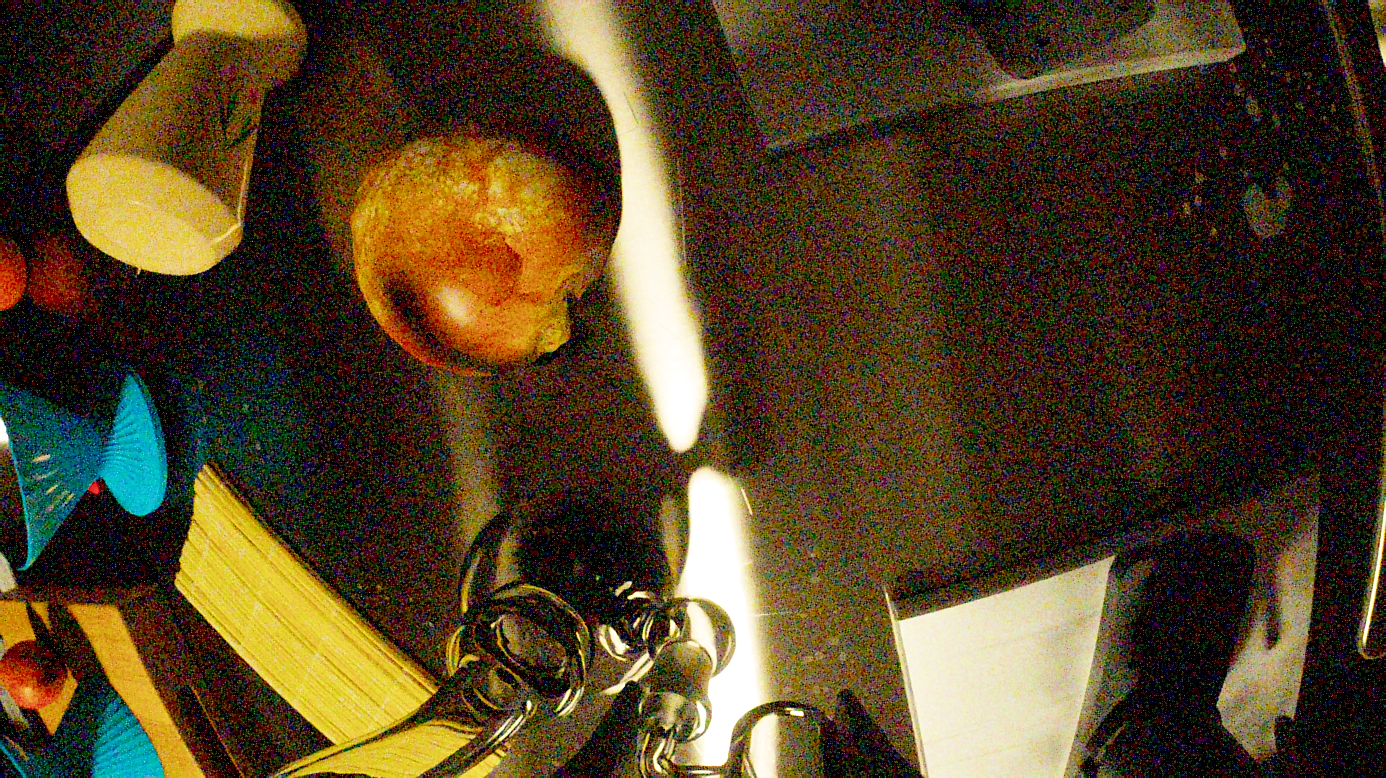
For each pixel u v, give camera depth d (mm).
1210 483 187
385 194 152
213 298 240
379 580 250
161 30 1196
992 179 183
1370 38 137
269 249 229
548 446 223
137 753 262
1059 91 173
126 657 256
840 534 213
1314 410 174
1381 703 185
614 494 223
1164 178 172
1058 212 181
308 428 241
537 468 226
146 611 270
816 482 211
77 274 260
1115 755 171
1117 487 194
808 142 182
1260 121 159
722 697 233
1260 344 175
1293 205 162
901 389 201
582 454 222
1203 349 180
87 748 235
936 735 205
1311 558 169
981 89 164
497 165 153
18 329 286
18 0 1297
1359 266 159
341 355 232
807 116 174
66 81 1299
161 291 246
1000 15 149
